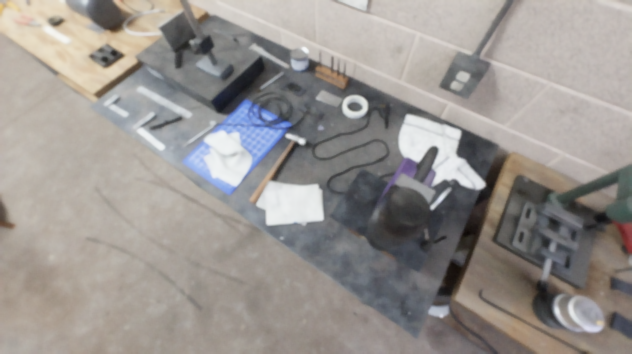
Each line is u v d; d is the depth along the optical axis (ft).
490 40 2.311
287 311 4.911
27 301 5.047
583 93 2.220
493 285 2.385
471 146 3.064
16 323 4.879
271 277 5.186
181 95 3.486
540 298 2.267
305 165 2.978
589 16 1.830
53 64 3.792
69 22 4.236
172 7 4.385
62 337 4.768
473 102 2.874
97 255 5.424
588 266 2.374
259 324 4.820
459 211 2.707
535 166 2.933
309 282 5.135
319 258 2.513
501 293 2.354
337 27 3.132
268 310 4.923
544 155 2.882
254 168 2.969
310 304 4.959
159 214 5.811
